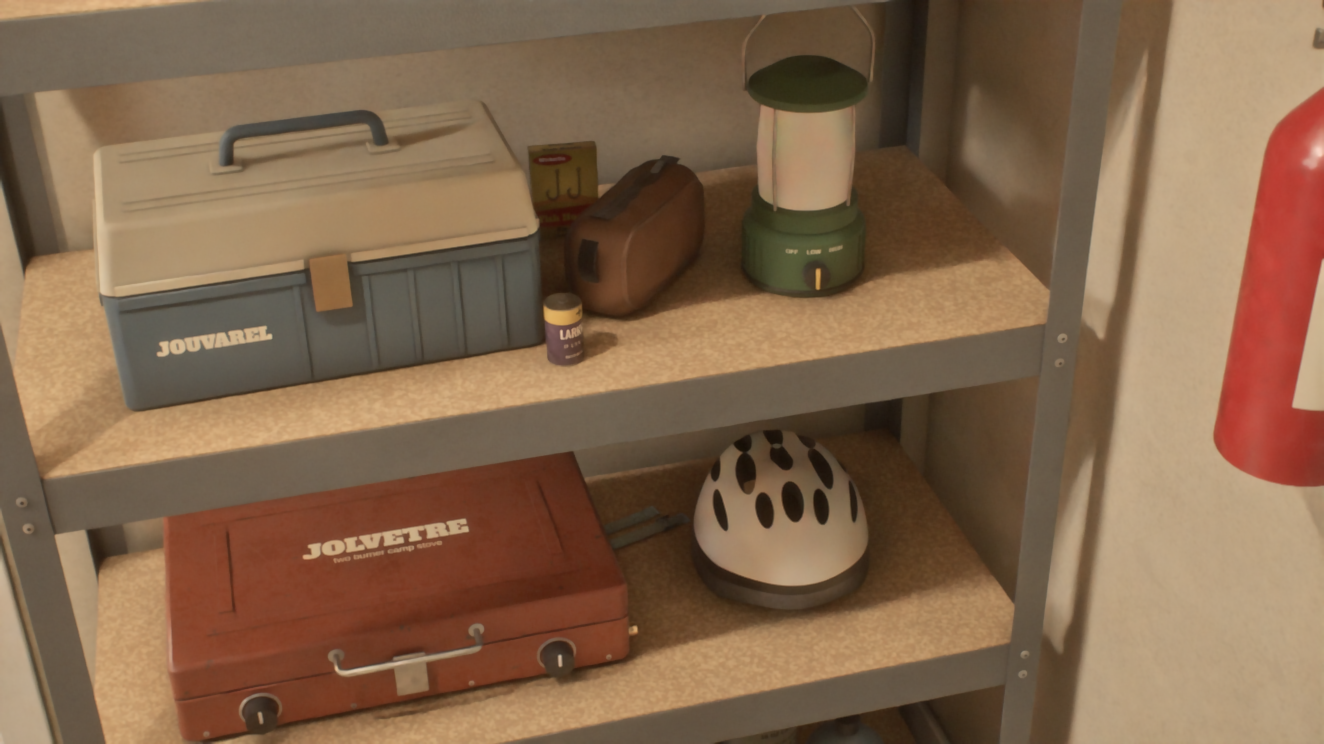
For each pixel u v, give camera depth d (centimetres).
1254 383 123.8
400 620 169.3
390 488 188.8
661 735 173.8
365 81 178.1
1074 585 184.9
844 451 211.9
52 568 145.2
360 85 178.2
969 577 189.7
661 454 212.1
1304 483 125.4
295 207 144.9
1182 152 150.1
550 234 176.7
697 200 166.8
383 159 152.0
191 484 144.9
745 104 190.9
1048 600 192.1
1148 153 155.8
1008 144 184.4
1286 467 125.1
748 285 167.6
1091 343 172.4
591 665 178.2
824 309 163.1
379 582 174.6
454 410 148.8
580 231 157.7
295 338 150.2
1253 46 137.4
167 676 178.2
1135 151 158.1
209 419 148.3
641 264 158.7
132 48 125.3
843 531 182.3
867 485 205.4
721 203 183.8
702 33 185.2
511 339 156.7
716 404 154.8
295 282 147.3
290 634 167.8
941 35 192.9
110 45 124.8
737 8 136.0
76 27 123.5
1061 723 193.8
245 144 155.0
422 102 180.9
